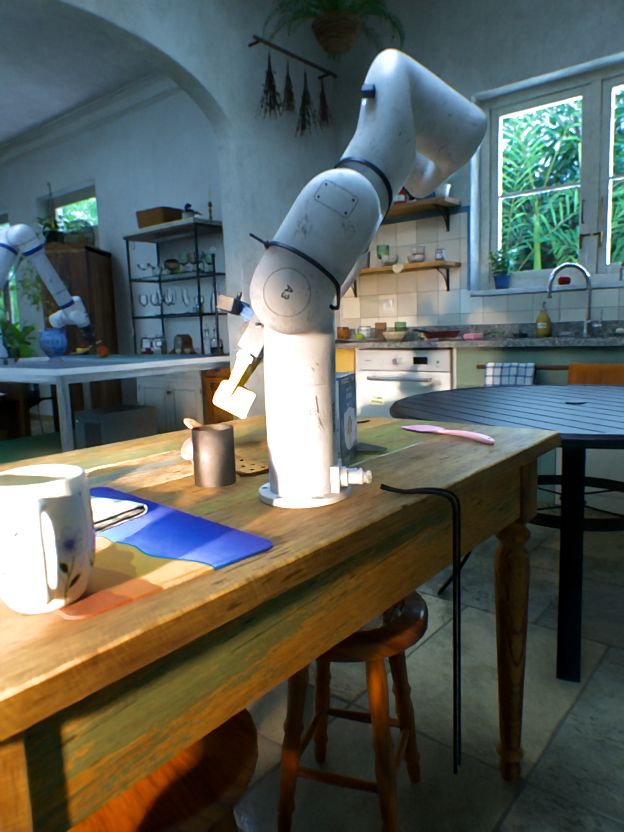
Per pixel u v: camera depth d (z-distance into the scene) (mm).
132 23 2921
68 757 477
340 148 4148
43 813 464
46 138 6384
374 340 3640
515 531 1234
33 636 467
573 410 1841
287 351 777
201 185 5062
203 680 582
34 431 6518
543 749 1425
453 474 920
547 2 3210
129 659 465
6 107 5664
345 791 1317
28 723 406
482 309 3653
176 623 498
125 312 5982
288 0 3732
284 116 3769
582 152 3338
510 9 3332
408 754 1315
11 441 4552
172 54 3108
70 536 491
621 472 2756
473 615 2085
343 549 674
